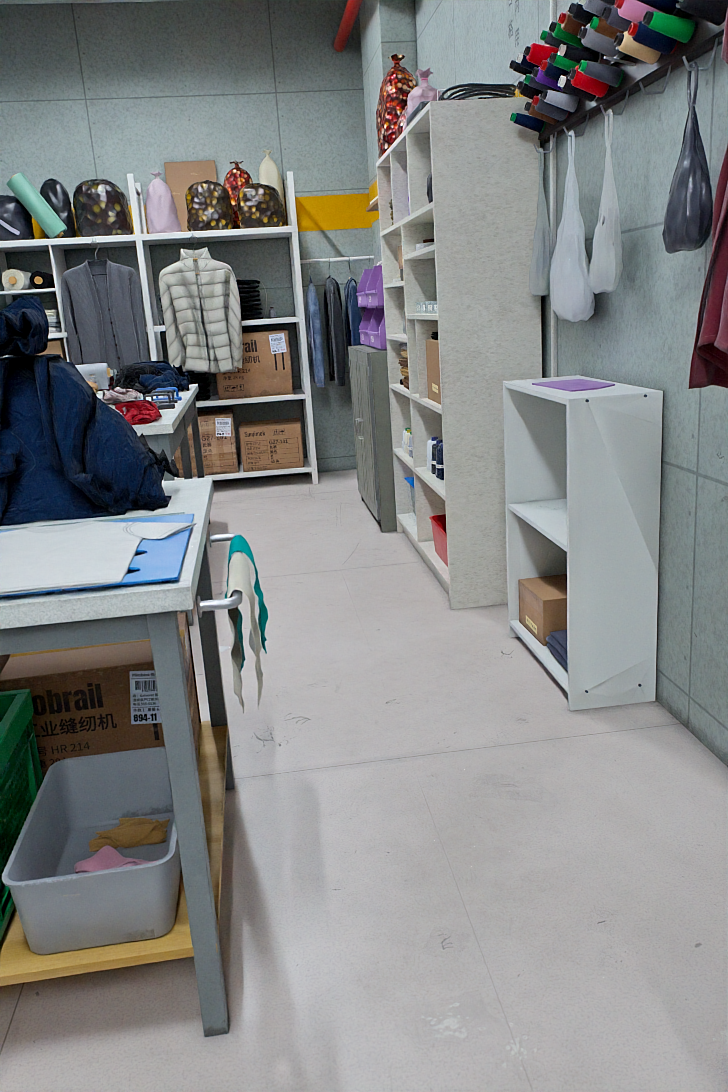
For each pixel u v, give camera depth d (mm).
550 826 2024
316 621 3442
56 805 1738
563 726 2483
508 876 1861
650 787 2155
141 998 1599
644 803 2090
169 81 5762
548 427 2966
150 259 5996
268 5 5726
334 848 1996
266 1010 1551
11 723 1628
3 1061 1487
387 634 3257
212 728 2211
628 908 1744
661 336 2348
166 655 1319
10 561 1415
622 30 2211
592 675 2550
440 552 3771
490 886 1833
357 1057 1443
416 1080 1394
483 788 2197
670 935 1666
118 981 1644
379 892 1837
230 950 1701
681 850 1910
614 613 2508
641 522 2447
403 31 4898
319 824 2091
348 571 4061
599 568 2466
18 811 1675
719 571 2165
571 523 2420
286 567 4190
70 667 1861
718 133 1988
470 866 1901
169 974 1651
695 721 2371
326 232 6126
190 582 1293
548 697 2666
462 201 3083
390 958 1652
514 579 3093
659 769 2232
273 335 5851
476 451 3322
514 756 2339
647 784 2169
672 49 2069
